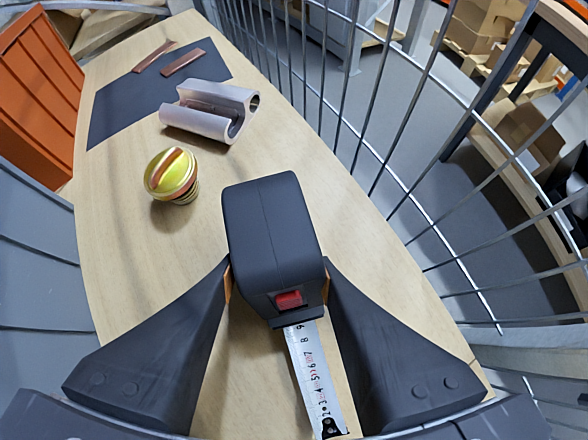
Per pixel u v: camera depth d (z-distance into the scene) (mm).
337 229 205
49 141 208
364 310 87
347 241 200
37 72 192
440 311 173
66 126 250
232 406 151
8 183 126
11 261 108
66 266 174
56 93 240
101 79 335
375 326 77
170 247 203
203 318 79
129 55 359
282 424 144
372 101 253
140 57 348
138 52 358
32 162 185
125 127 269
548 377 141
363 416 55
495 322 214
